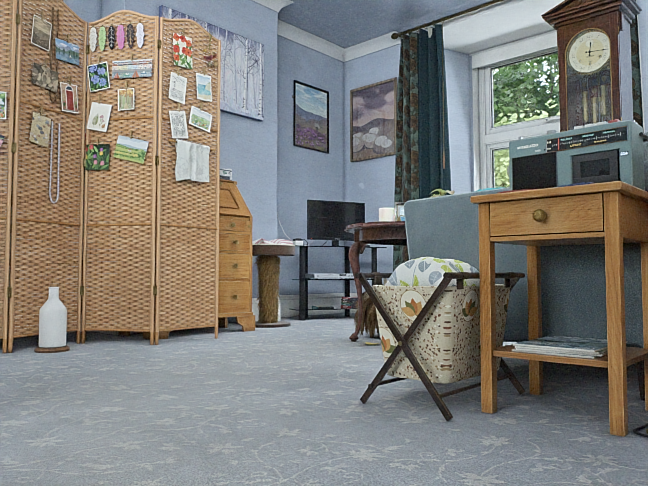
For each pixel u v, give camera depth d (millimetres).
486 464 1104
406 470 1071
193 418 1459
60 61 2984
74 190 3050
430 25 4910
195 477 1034
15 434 1311
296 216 5135
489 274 1524
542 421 1426
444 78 4789
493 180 5492
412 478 1029
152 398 1695
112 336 3399
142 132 3064
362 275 1629
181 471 1066
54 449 1199
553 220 1415
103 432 1329
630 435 1300
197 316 3205
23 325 2752
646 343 1539
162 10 3788
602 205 1339
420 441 1257
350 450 1193
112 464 1104
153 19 3087
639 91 3793
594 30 3549
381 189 5322
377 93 5374
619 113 3390
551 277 1801
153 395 1737
